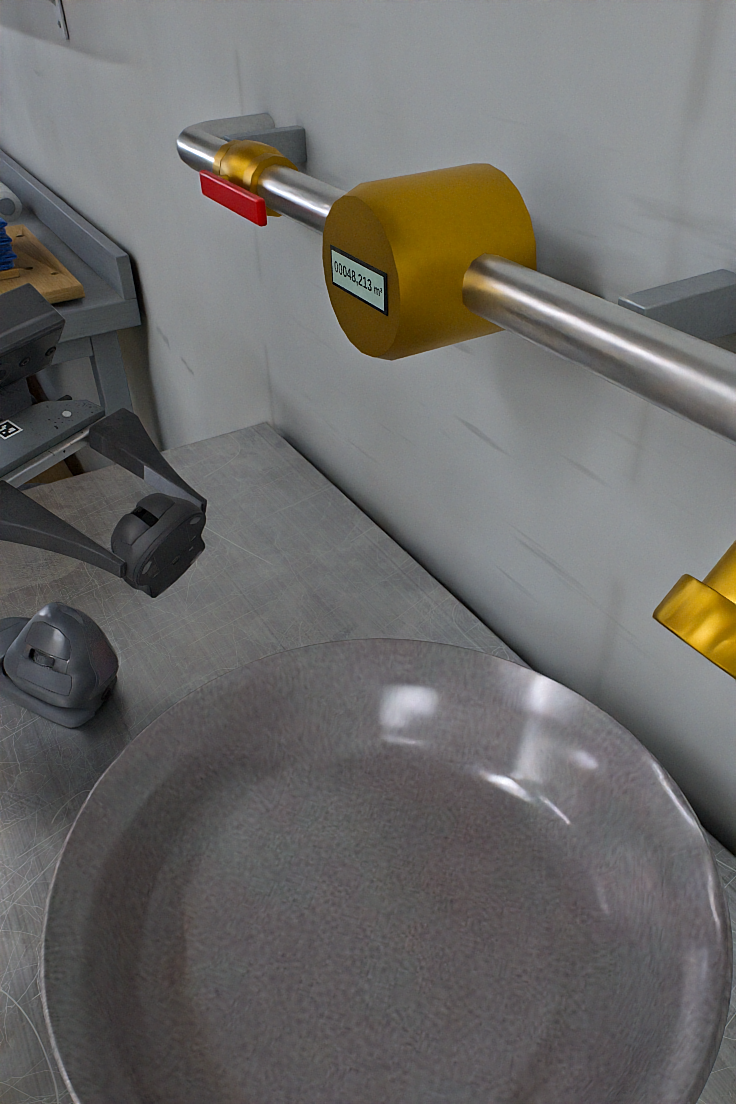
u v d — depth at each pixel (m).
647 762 0.437
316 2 0.598
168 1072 0.369
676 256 0.402
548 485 0.543
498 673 0.496
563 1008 0.396
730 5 0.342
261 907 0.444
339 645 0.511
